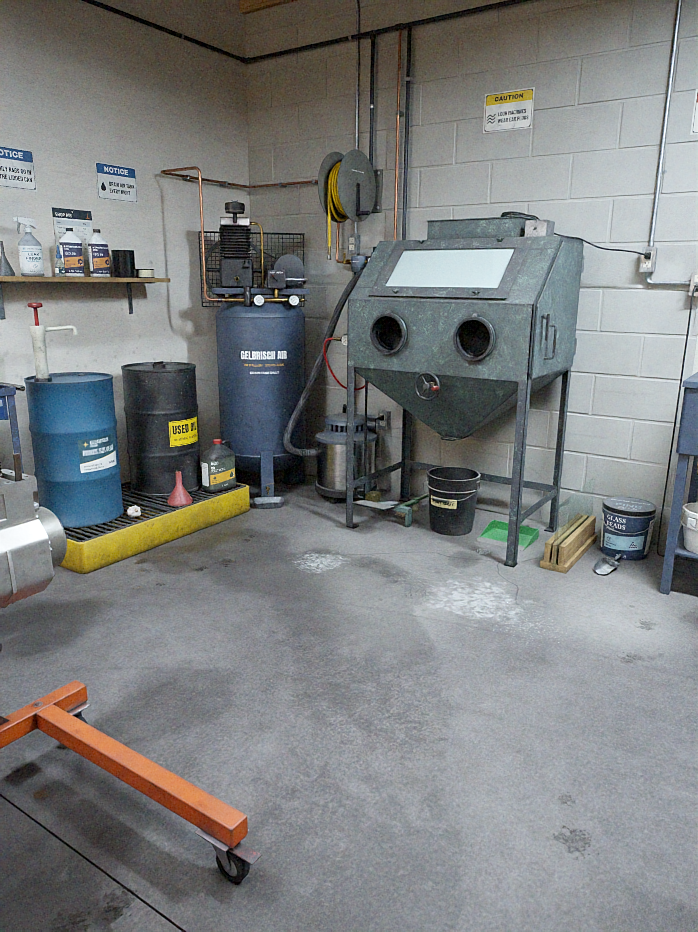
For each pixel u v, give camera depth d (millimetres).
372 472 3986
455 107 3482
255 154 4237
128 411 3505
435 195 3641
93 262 3344
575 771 1812
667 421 3236
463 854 1546
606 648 2425
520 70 3271
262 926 1369
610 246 3213
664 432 3253
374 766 1824
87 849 1549
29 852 1540
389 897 1436
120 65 3453
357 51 3696
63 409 2984
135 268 3544
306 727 1980
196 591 2837
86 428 3040
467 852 1551
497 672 2269
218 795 1716
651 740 1938
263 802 1694
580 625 2586
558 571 3060
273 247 4311
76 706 1889
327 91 3872
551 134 3254
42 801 1690
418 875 1490
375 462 4222
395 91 3643
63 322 3411
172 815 1650
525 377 2884
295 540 3405
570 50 3132
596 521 3527
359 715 2037
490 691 2163
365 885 1464
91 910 1400
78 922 1372
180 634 2492
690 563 3172
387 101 3680
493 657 2360
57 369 3423
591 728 1988
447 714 2046
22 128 3098
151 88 3623
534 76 3241
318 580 2953
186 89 3810
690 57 2883
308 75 3914
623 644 2453
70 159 3310
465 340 3048
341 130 3871
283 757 1855
